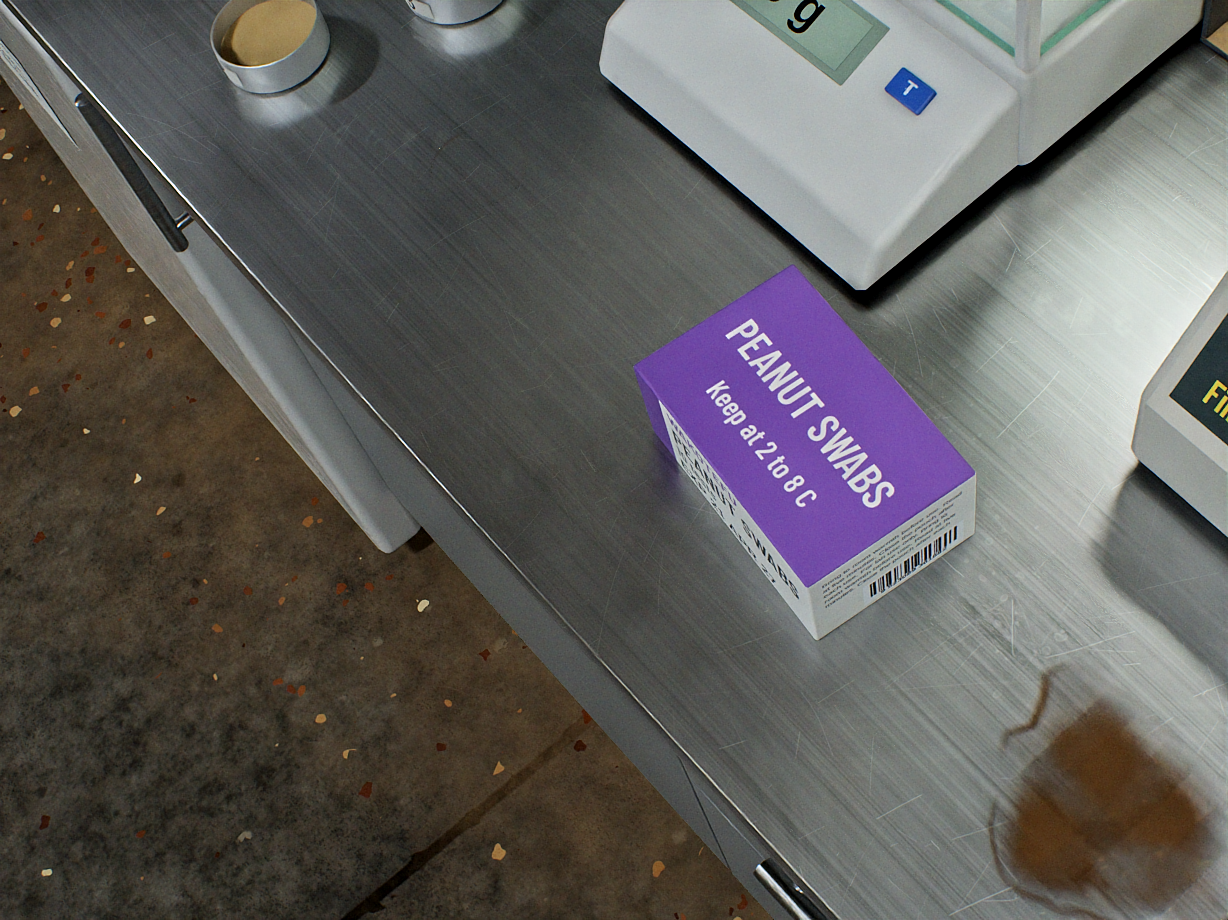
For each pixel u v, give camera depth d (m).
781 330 0.755
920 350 0.807
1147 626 0.729
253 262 0.897
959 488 0.711
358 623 1.811
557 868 1.657
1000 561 0.754
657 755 1.297
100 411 1.990
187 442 1.949
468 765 1.719
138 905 1.709
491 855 1.673
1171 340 0.787
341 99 0.938
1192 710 0.709
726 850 1.368
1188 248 0.807
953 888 0.694
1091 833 0.693
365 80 0.941
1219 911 0.670
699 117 0.857
